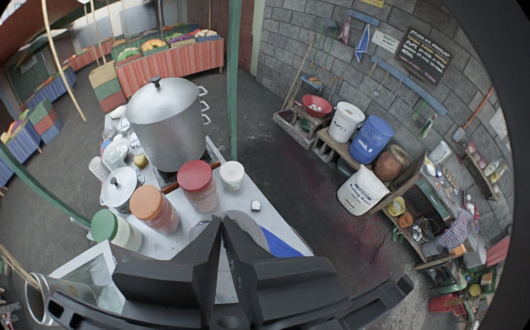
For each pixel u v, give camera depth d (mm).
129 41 2607
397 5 685
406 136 1308
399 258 1287
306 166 1845
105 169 529
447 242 772
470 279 633
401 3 642
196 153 576
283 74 2290
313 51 1700
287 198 1589
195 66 2495
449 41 515
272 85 2602
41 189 163
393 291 54
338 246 1354
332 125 1662
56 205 216
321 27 1423
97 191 1299
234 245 76
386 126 1309
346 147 1679
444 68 684
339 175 1831
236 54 336
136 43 2773
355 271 1218
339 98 1783
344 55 1434
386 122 1350
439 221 1202
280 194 1606
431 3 423
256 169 1740
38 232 723
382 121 1349
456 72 608
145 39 2862
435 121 982
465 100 641
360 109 1630
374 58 1184
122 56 1584
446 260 836
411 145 1295
